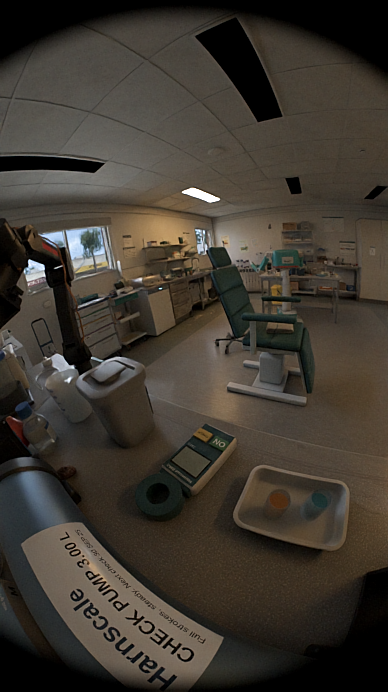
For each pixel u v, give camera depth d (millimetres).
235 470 264
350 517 139
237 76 477
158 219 3760
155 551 164
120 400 295
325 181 2161
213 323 3679
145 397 341
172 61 365
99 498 240
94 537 125
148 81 513
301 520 163
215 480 255
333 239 3807
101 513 216
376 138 673
